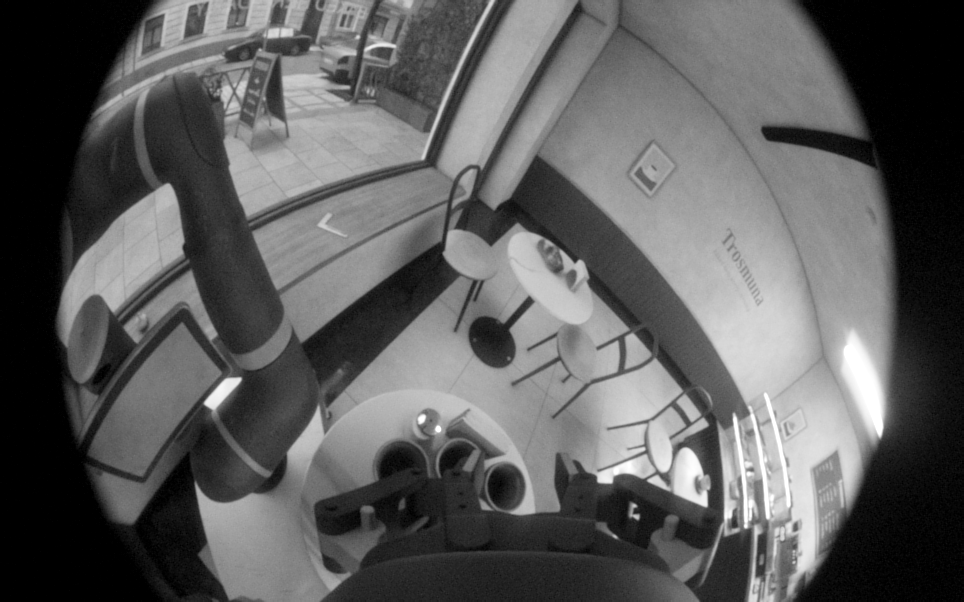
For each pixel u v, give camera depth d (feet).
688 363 9.875
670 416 7.833
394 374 4.319
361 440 1.557
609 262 10.048
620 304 10.655
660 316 9.801
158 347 0.332
